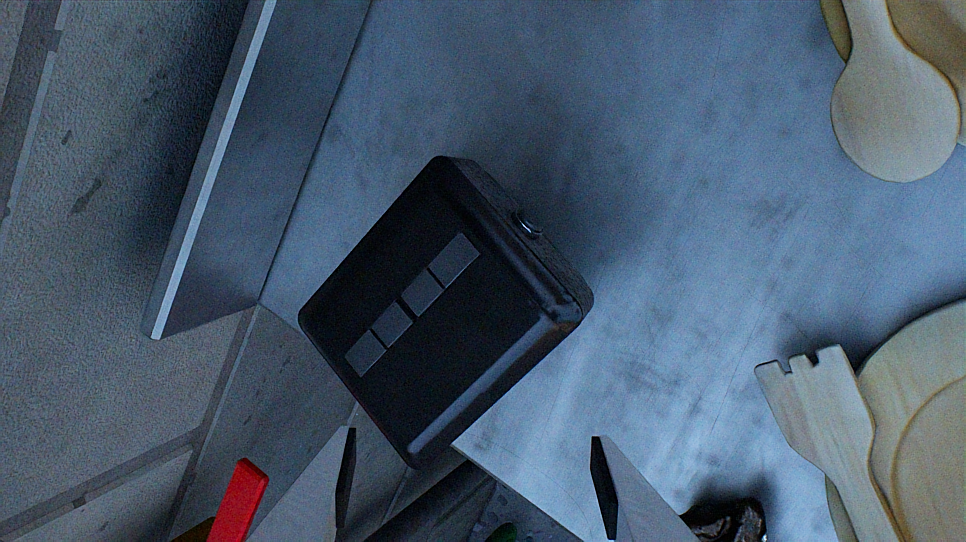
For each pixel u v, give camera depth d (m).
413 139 0.429
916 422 0.334
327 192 0.456
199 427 0.605
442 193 0.349
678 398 0.381
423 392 0.362
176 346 0.532
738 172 0.361
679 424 0.382
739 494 0.373
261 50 0.384
